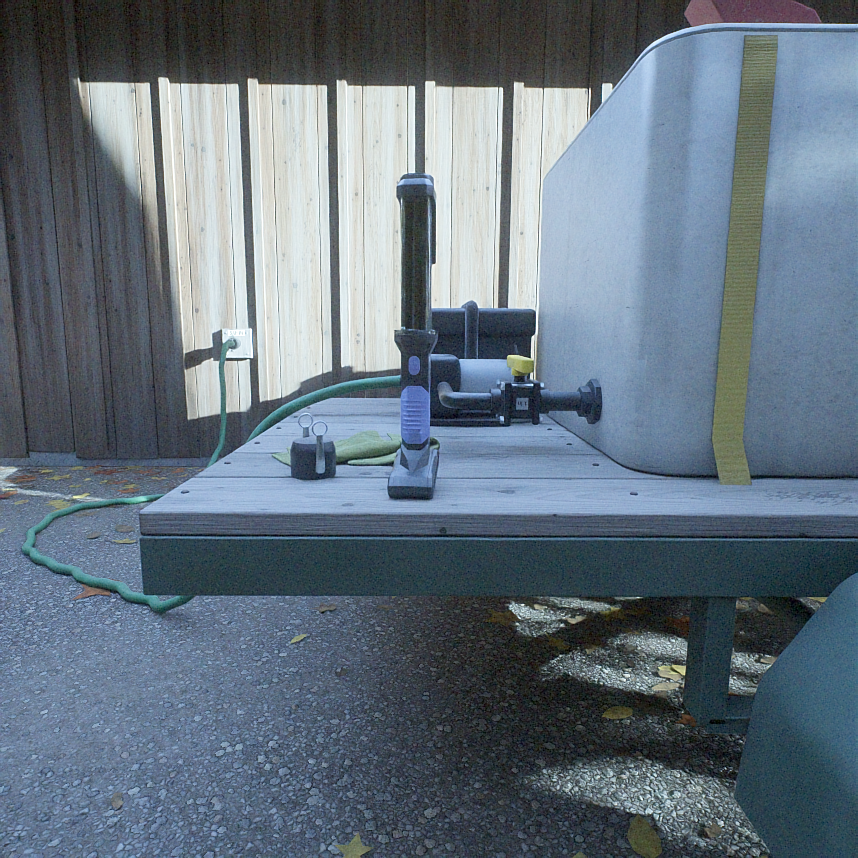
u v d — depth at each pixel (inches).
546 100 107.16
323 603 58.58
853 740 19.47
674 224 27.99
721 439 29.01
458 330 52.43
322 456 28.11
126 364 114.03
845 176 27.26
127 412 115.47
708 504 24.95
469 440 39.32
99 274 111.39
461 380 45.17
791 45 26.38
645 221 29.07
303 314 112.78
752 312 28.07
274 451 35.36
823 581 24.04
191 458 117.24
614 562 23.86
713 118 26.86
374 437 35.74
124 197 109.29
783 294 28.06
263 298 111.65
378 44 105.54
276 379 114.66
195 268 111.33
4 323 112.68
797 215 27.51
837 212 27.50
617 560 23.85
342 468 31.09
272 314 112.74
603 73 105.93
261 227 109.66
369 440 34.17
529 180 109.28
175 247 110.11
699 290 28.05
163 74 105.50
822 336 28.38
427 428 26.42
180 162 108.41
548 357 49.86
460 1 104.55
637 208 29.59
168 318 112.73
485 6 104.70
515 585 23.99
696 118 27.01
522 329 52.45
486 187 109.42
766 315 28.21
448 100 107.06
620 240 31.91
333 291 112.15
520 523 23.71
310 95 106.78
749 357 28.40
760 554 23.85
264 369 113.72
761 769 23.26
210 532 23.68
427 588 23.98
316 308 112.62
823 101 26.75
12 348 112.80
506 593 24.04
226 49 105.51
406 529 23.72
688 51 26.77
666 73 27.50
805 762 20.92
